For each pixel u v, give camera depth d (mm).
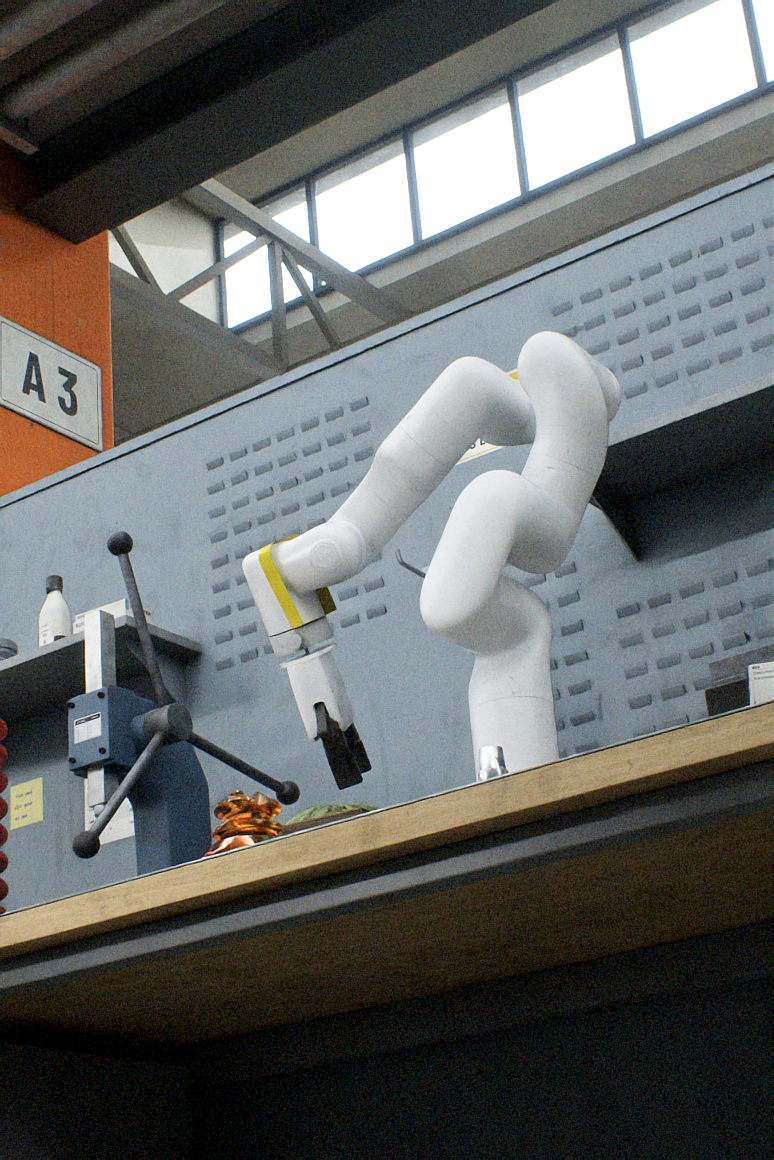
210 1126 2879
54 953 2205
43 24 3546
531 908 2219
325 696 2359
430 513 2960
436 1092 2667
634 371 2811
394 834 1923
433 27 3638
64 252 4173
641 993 2450
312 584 2356
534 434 2379
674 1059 2474
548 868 2056
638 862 2062
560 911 2244
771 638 2561
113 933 2160
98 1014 2595
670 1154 2441
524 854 1875
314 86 3773
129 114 4012
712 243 2788
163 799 2721
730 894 2233
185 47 3850
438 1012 2619
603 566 2749
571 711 2712
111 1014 2602
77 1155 2576
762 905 2299
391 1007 2665
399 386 3069
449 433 2315
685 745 1760
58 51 3831
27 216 4100
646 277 2845
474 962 2470
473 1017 2584
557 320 2920
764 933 2375
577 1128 2527
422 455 2319
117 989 2456
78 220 4128
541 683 2182
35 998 2470
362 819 1951
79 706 2701
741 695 2305
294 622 2361
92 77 3702
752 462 2653
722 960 2398
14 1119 2504
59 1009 2545
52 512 3470
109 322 4234
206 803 2792
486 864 1897
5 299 3964
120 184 4020
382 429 3065
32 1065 2557
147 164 3964
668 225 2848
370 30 3632
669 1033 2488
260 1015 2687
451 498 2944
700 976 2409
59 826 3240
